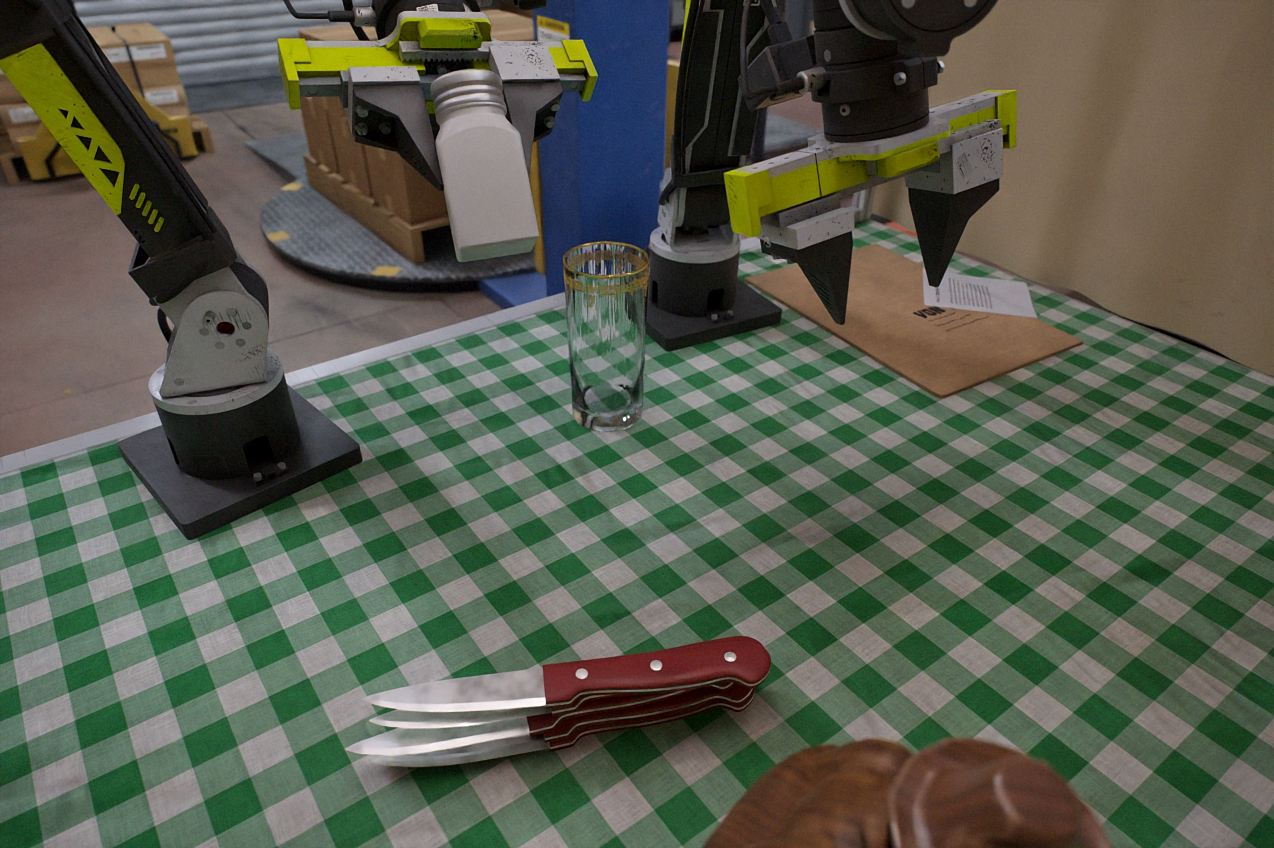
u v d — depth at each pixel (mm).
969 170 484
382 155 2866
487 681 461
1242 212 815
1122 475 695
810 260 462
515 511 650
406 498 661
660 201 837
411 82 482
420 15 491
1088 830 212
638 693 461
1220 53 782
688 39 672
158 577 588
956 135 474
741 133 758
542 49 524
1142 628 559
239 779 462
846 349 864
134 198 540
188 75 5254
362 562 602
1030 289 985
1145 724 498
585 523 639
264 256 3158
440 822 444
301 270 3060
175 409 618
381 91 474
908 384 809
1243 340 841
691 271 857
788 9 5995
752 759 476
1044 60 917
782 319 916
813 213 461
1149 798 459
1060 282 991
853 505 660
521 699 453
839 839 230
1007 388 805
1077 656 539
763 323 896
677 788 461
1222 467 706
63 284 2943
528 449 716
